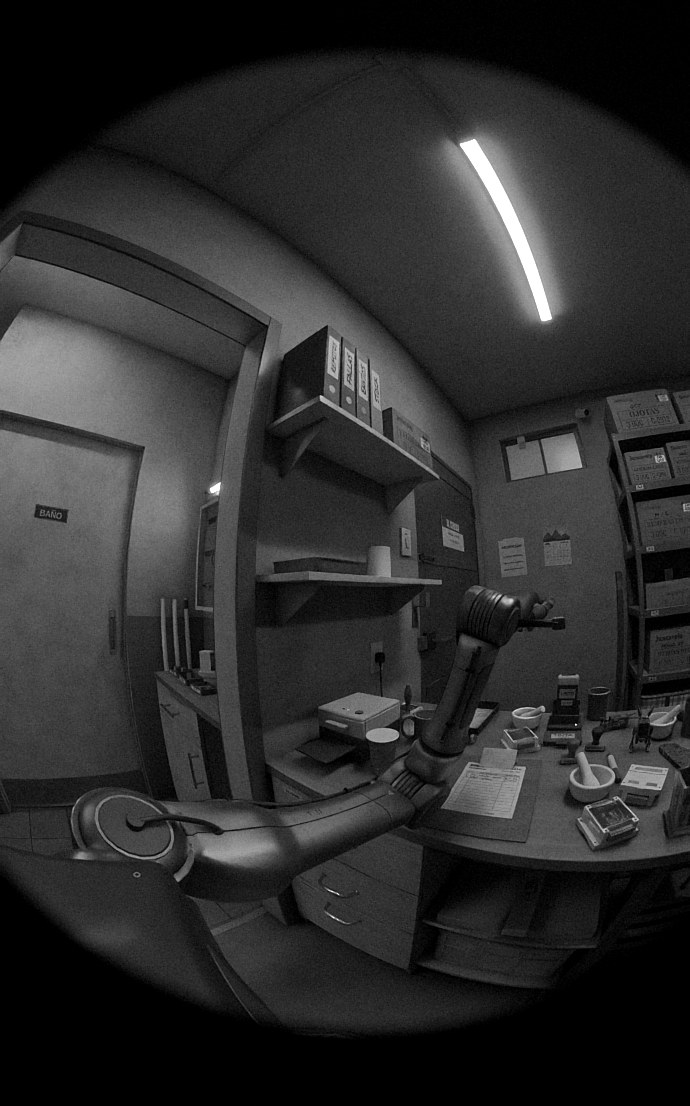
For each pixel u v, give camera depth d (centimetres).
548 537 210.5
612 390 181.9
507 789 48.4
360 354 88.8
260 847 18.1
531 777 50.7
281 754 71.2
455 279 118.3
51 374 91.7
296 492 90.1
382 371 143.8
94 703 105.8
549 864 24.8
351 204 77.7
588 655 179.4
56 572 102.8
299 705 79.8
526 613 46.8
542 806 39.7
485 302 131.2
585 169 36.3
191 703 91.3
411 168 58.9
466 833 36.9
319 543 95.4
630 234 58.4
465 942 28.7
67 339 95.1
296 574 66.0
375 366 95.4
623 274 84.0
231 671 68.4
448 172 58.8
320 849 22.2
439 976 23.9
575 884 30.7
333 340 77.9
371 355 137.3
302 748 66.6
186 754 97.7
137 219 40.1
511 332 151.2
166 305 65.2
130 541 134.8
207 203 58.8
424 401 183.1
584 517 194.7
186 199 51.3
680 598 116.7
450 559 179.8
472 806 44.9
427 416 182.7
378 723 73.5
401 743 79.3
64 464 108.3
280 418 78.7
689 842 12.1
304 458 94.2
